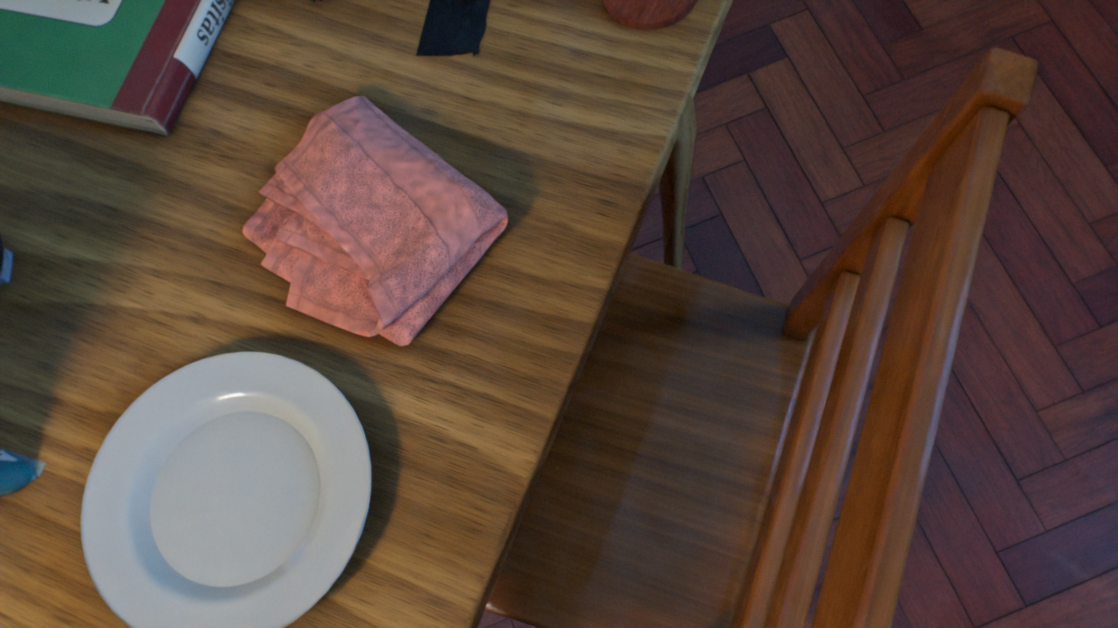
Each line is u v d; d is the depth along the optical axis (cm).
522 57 66.5
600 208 61.5
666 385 86.2
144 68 66.1
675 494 82.5
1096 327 130.1
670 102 63.9
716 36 67.2
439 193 58.9
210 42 68.9
